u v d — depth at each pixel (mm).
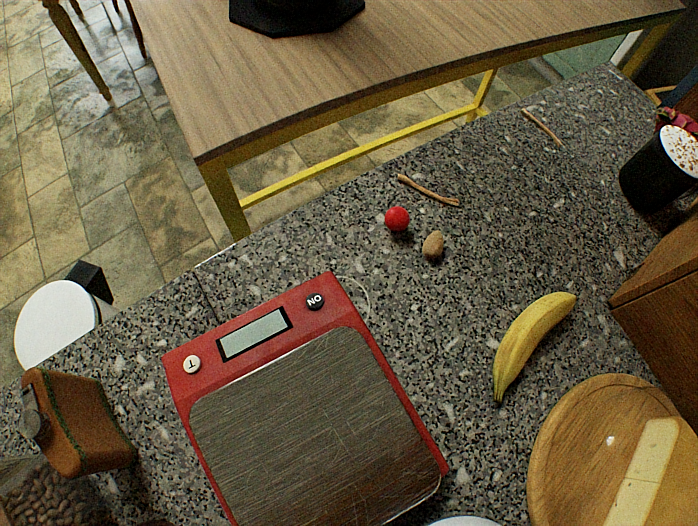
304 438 293
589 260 414
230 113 410
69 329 789
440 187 435
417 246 405
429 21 501
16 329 782
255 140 419
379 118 1626
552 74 1784
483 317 381
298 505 273
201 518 295
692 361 311
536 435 340
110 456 263
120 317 356
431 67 460
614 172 470
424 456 293
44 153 1480
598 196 451
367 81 440
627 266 416
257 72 438
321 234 403
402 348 365
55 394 248
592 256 417
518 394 354
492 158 457
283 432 294
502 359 345
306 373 313
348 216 413
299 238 400
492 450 333
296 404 303
